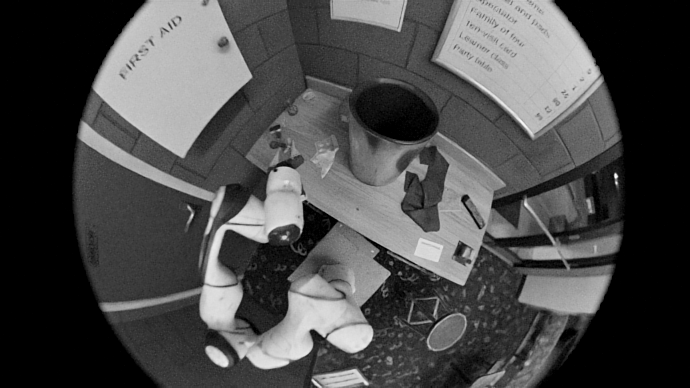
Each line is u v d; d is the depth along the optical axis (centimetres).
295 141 72.1
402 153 37.1
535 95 19.2
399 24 30.7
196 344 30.9
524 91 21.9
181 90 19.5
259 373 42.4
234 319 28.2
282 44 49.6
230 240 93.9
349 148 53.6
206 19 11.1
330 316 26.4
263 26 34.6
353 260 65.2
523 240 82.2
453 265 56.4
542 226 48.1
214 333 17.2
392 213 63.2
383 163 43.6
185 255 53.3
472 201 62.7
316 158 69.4
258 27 33.4
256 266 135.5
